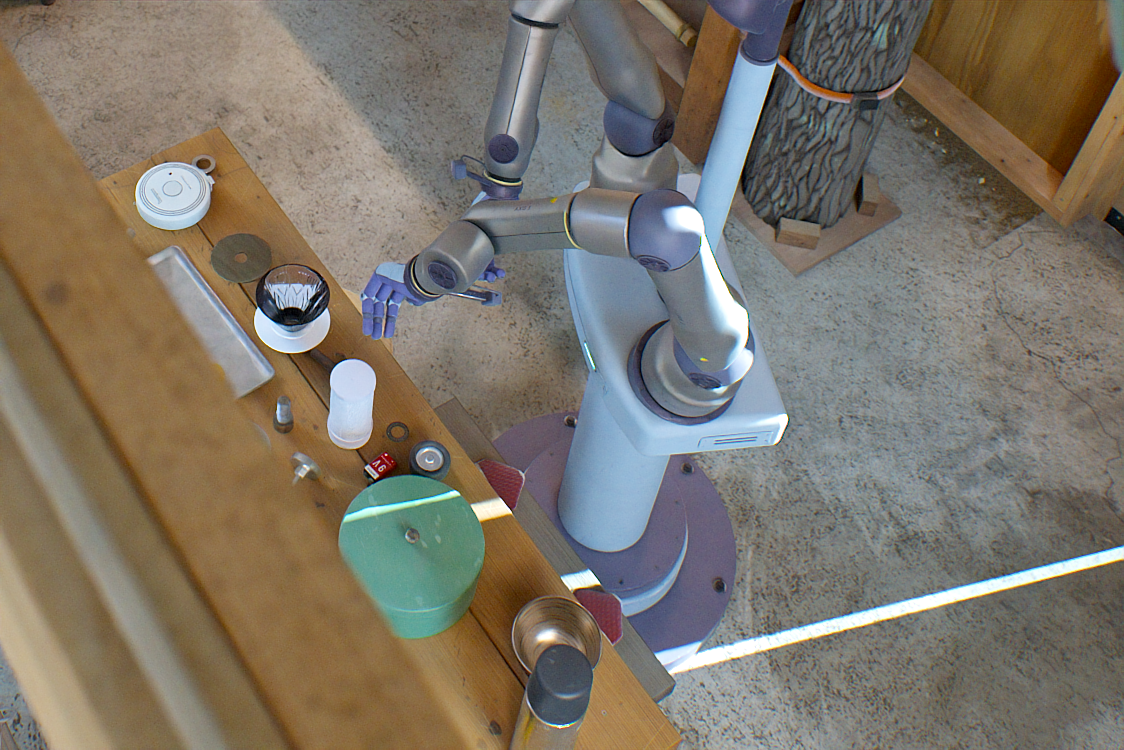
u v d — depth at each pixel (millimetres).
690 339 2101
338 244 3566
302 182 3688
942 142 3843
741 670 2917
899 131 3865
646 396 2341
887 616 3000
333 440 2359
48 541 422
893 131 3864
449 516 2191
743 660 2930
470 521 2188
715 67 3552
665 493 3006
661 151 2491
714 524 3068
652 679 2441
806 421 3289
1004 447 3262
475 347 3387
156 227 2633
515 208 2053
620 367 2397
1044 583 3057
